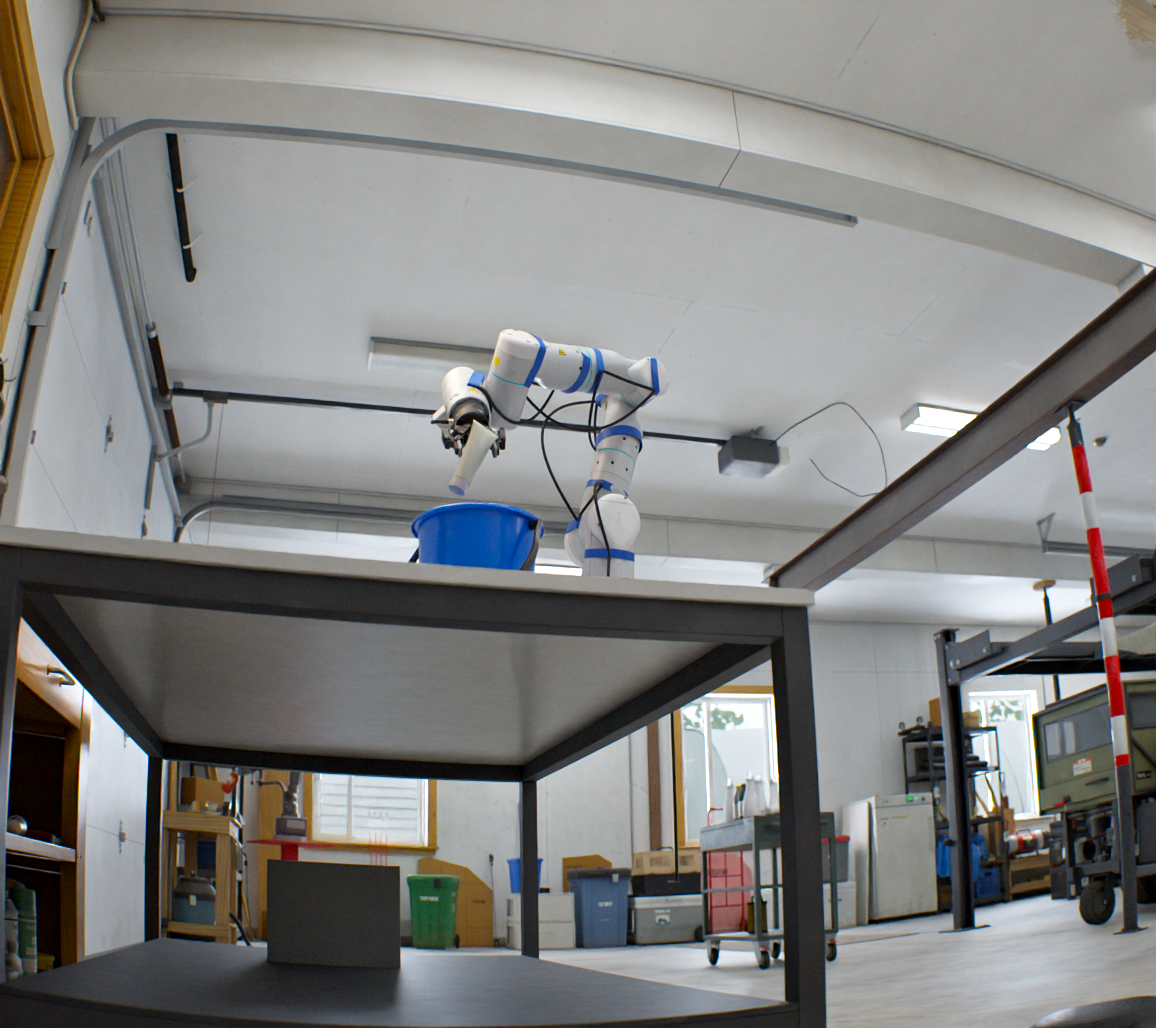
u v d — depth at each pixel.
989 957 3.974
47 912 2.150
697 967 5.457
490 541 1.971
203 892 6.034
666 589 1.526
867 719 10.358
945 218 3.843
